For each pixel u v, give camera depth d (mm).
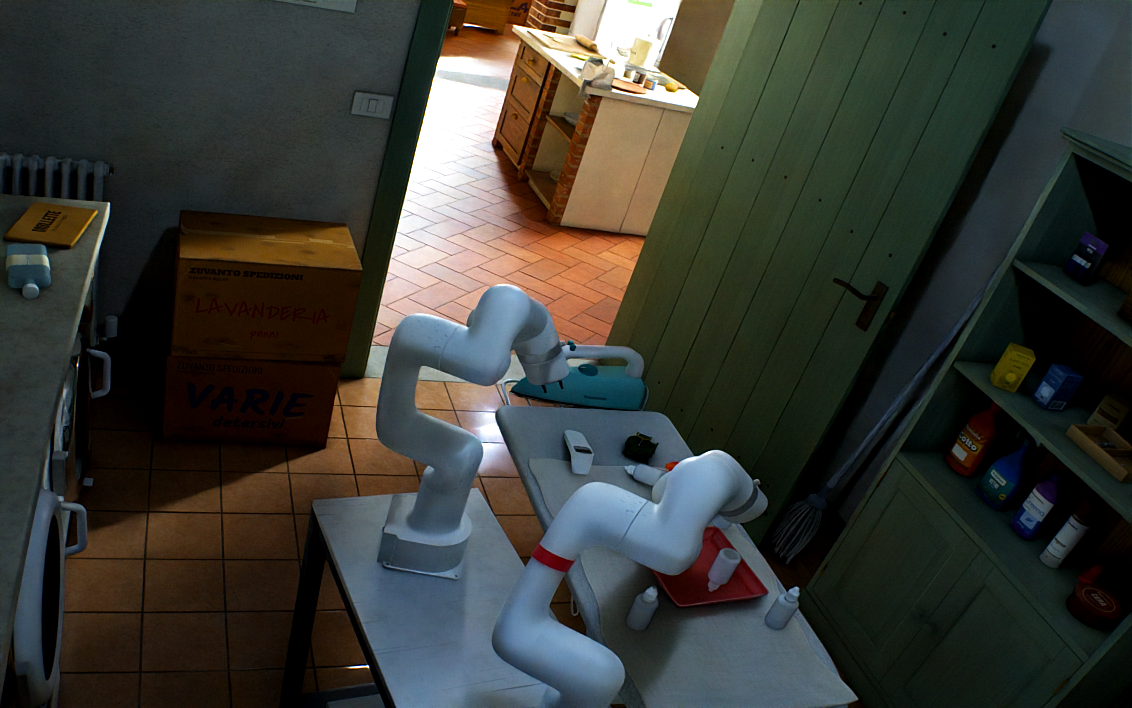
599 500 1146
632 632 1404
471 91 7667
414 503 1593
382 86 2765
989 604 2208
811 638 1494
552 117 5576
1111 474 2025
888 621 2525
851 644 2654
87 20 2380
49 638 1741
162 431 2768
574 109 5640
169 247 2872
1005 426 2604
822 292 2795
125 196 2725
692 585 1518
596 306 4478
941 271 2888
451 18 9597
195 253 2474
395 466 2991
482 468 3106
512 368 3746
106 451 2669
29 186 2521
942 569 2358
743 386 3111
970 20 2287
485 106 7332
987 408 2452
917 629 2418
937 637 2349
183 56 2528
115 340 3008
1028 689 2065
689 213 3306
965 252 2797
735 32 3162
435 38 2705
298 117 2746
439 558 1534
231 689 2077
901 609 2486
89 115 2542
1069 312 2409
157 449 2743
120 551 2347
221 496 2647
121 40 2444
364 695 2001
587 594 1455
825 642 2748
